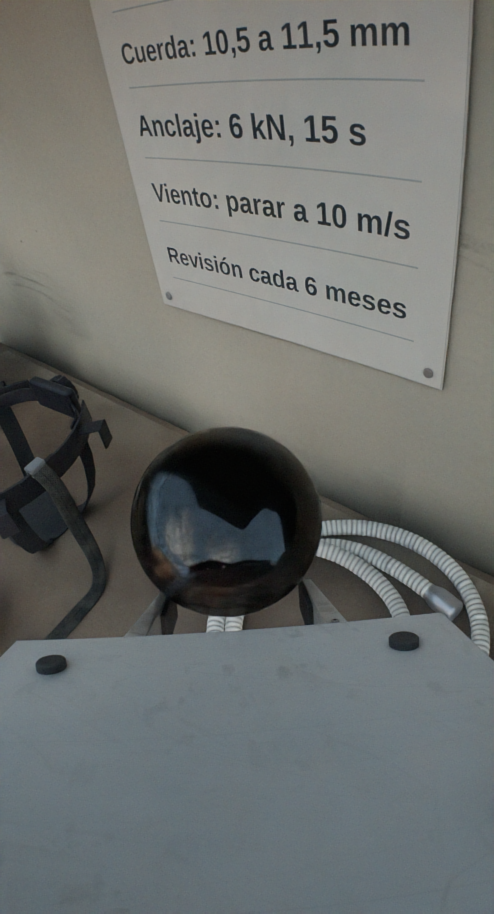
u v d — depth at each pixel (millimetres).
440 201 306
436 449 439
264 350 501
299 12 282
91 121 452
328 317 420
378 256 358
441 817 56
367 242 356
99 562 501
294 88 316
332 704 84
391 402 439
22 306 789
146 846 54
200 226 446
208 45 331
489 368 361
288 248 402
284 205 379
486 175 283
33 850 53
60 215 575
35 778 67
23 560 534
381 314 386
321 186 351
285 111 330
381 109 292
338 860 51
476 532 467
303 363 478
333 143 325
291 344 473
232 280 463
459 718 76
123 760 71
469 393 384
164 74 368
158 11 335
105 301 627
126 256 545
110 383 753
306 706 84
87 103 440
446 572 453
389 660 98
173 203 448
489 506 439
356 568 462
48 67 440
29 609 490
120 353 681
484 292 329
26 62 452
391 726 76
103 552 530
